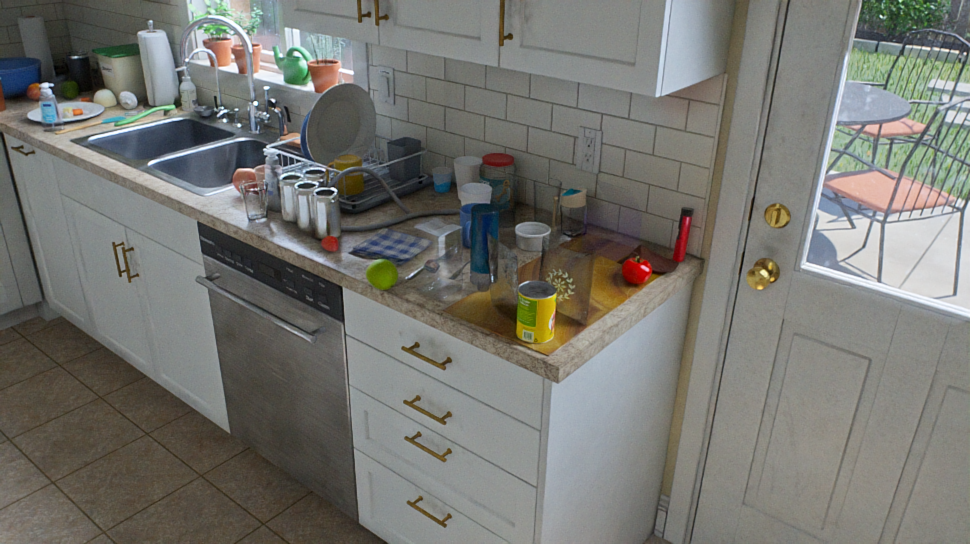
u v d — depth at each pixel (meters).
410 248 1.937
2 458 2.584
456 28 1.785
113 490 2.462
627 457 1.981
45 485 2.475
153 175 2.400
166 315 2.571
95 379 3.006
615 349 1.721
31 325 3.358
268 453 2.409
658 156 1.917
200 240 2.226
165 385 2.754
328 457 2.180
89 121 2.933
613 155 1.996
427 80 2.317
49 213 2.937
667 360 1.999
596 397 1.717
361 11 1.906
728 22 1.680
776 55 1.663
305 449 2.249
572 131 2.051
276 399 2.259
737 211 1.823
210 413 2.590
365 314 1.846
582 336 1.593
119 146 2.829
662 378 2.010
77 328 3.344
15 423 2.753
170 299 2.511
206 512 2.386
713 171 1.839
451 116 2.305
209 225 2.157
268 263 2.035
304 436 2.227
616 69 1.552
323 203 1.939
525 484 1.683
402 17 1.879
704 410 2.072
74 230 2.815
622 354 1.759
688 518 2.241
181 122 2.986
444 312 1.672
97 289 2.882
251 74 2.724
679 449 2.169
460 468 1.825
